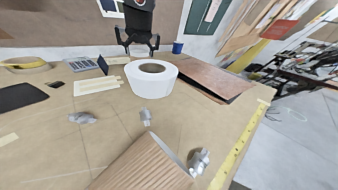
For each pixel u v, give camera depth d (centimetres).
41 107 20.8
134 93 28.1
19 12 26.0
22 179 12.3
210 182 14.3
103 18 36.6
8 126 17.0
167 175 8.2
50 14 29.1
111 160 15.0
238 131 22.1
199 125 22.1
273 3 105.7
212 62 152.2
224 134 21.0
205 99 30.0
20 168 13.0
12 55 31.6
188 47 83.4
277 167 82.3
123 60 45.9
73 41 37.1
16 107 19.8
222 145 19.0
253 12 95.4
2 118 18.0
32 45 32.0
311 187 74.1
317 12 197.3
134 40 27.2
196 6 54.2
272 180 74.6
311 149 99.9
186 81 36.3
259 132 108.9
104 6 34.0
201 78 39.4
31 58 31.3
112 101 24.6
